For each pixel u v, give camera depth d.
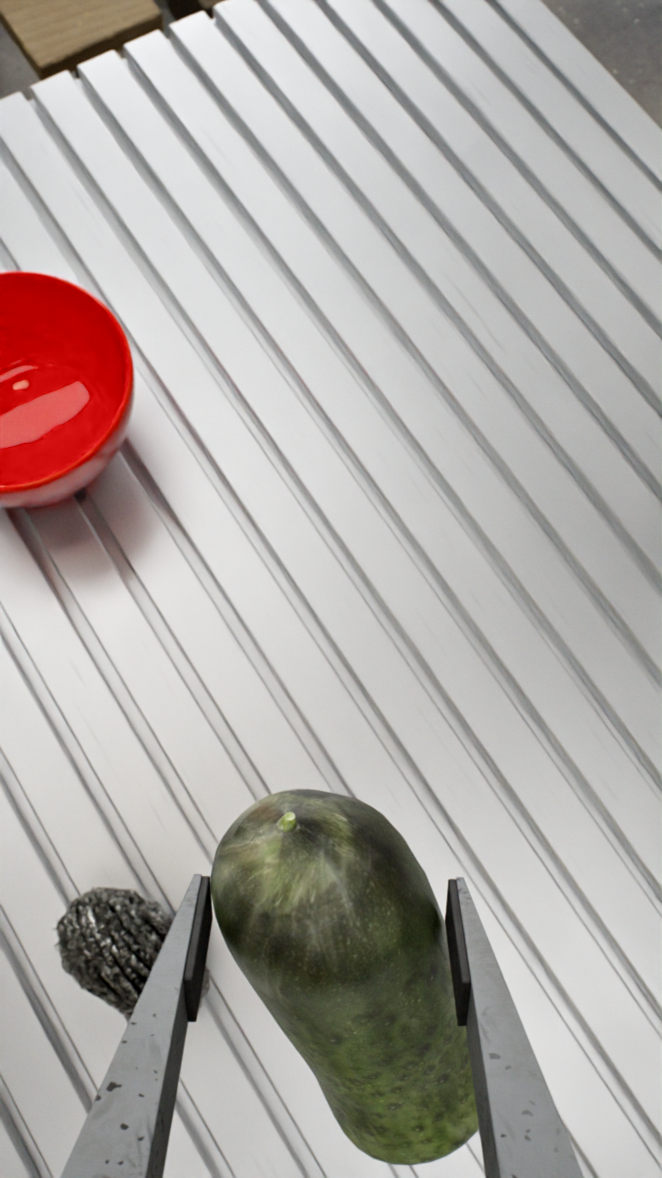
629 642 0.614
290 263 0.684
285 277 0.694
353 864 0.210
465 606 0.607
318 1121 0.512
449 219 0.701
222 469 0.631
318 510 0.627
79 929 0.469
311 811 0.220
